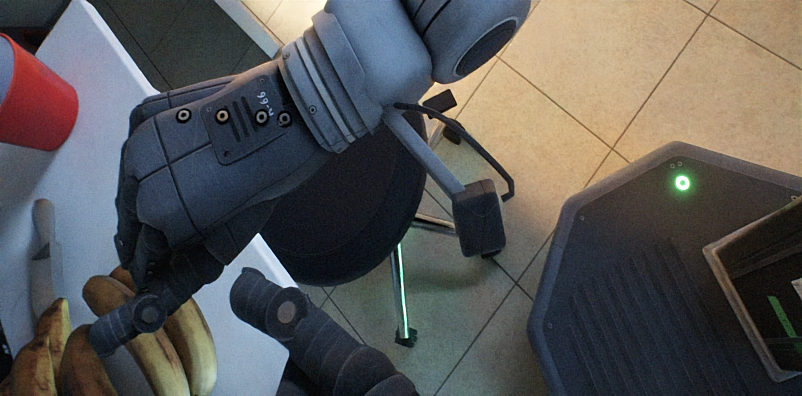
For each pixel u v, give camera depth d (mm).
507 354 1066
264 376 425
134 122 264
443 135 1205
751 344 720
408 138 259
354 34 253
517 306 1081
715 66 1052
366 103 257
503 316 1087
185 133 251
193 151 248
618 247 811
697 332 745
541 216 1107
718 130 1022
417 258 1184
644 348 765
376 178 713
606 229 823
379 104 260
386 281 1197
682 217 788
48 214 537
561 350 805
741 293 711
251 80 264
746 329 720
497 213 236
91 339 238
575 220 843
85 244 533
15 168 603
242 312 178
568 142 1123
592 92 1130
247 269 186
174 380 405
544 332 820
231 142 251
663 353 755
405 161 714
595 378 779
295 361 168
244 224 258
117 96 569
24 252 563
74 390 404
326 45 250
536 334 826
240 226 257
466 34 245
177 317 433
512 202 1136
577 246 833
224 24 1575
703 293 755
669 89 1074
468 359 1092
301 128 260
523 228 1115
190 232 243
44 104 540
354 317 1204
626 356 770
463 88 1242
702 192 786
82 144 571
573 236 839
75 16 630
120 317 242
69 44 621
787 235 534
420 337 1139
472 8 242
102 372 431
